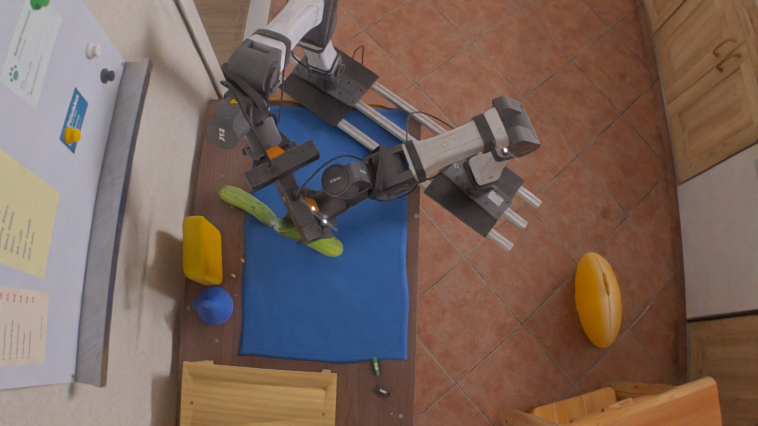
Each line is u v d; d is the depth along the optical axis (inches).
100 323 28.26
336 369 47.69
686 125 80.84
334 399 41.71
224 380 41.54
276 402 41.35
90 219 29.99
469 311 79.51
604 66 92.88
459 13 93.65
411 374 47.95
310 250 50.46
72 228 27.67
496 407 75.81
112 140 31.74
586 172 86.77
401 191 37.07
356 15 92.16
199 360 47.07
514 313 79.79
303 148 32.39
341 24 91.47
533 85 90.55
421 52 90.83
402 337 48.78
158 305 43.92
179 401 45.89
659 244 84.18
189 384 41.23
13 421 21.03
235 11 91.17
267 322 48.38
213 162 52.22
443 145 35.24
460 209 51.32
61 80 25.03
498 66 91.09
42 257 24.30
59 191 25.95
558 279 81.58
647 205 85.94
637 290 81.81
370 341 48.48
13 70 20.37
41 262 24.20
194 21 46.46
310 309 48.97
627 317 80.51
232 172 52.06
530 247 82.71
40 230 24.05
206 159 52.26
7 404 20.69
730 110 68.37
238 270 49.56
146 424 40.05
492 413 75.54
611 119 89.90
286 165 32.01
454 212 51.21
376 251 50.76
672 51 84.52
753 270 61.03
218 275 47.11
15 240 21.70
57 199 25.74
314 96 53.59
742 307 62.62
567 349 78.68
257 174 31.68
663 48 87.54
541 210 84.45
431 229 82.55
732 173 67.05
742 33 64.07
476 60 91.11
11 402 21.06
